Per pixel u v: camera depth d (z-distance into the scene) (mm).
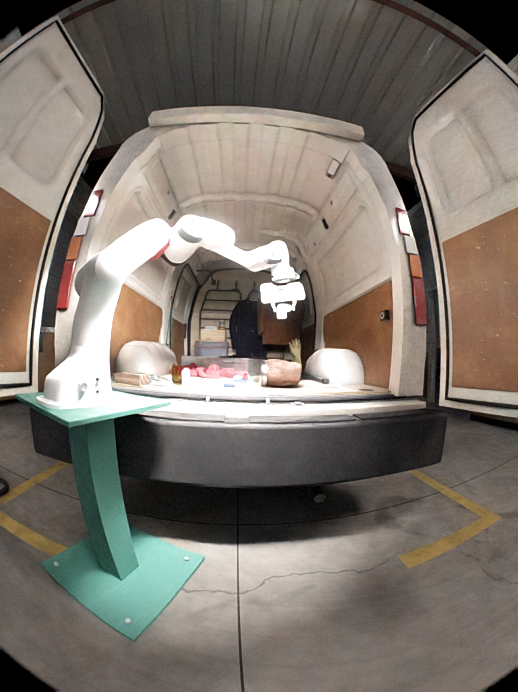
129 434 670
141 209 1281
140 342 1434
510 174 410
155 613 349
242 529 868
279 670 212
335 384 1358
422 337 987
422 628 258
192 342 3129
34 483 766
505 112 298
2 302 445
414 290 982
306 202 1718
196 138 1033
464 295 682
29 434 1314
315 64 1188
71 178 629
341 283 1879
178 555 637
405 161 2301
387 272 1161
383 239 1139
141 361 1256
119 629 243
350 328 1634
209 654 250
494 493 822
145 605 368
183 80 1322
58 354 799
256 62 1201
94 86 481
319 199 1607
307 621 387
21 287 522
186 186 1486
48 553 401
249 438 714
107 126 1659
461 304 698
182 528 821
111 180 865
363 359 1401
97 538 458
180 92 1480
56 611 190
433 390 3938
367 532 811
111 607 311
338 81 1351
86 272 476
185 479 682
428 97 1227
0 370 445
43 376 1304
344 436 748
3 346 460
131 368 1220
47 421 628
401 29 563
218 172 1415
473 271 635
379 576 537
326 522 921
